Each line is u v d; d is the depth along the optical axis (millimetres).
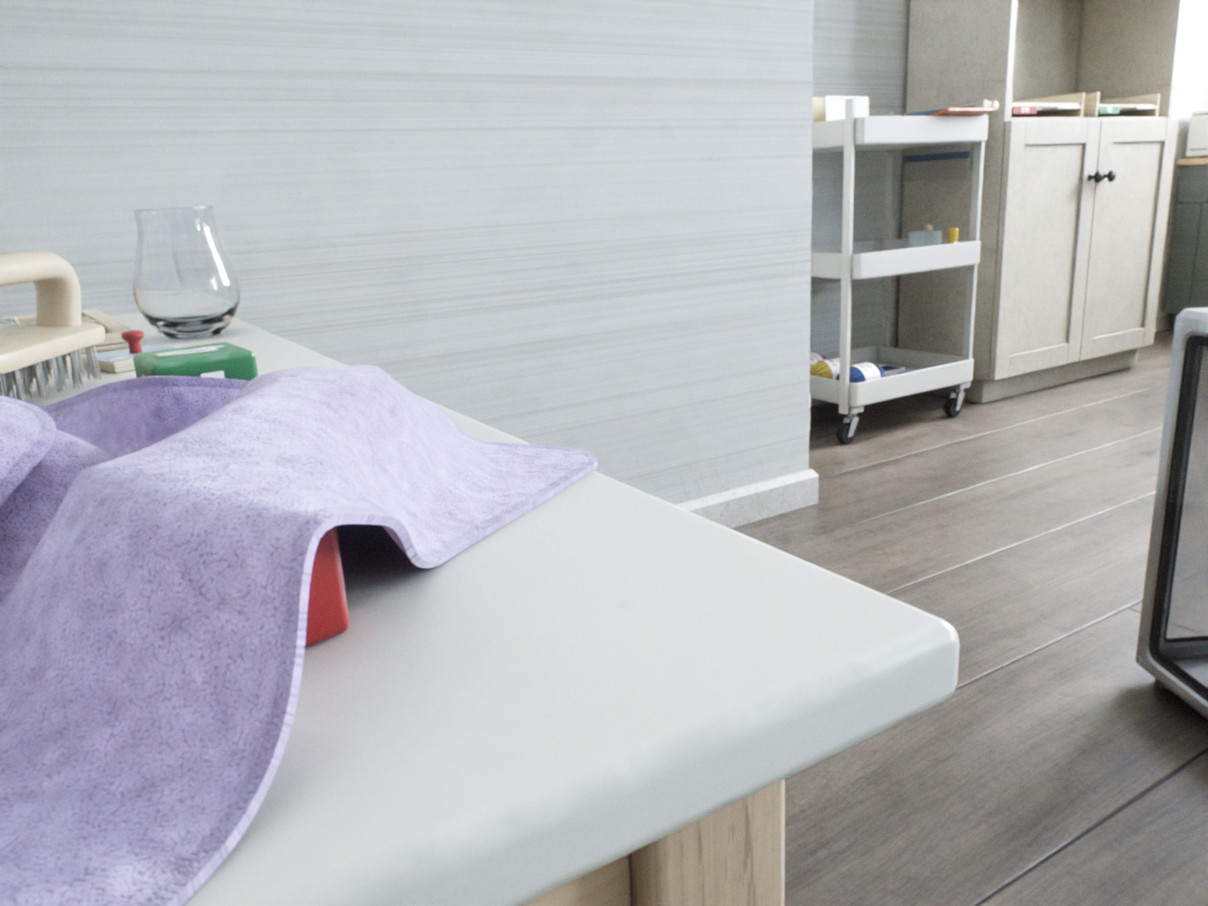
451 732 186
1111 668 1186
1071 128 2482
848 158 2073
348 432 273
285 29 1174
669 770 178
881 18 2515
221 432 234
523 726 187
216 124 1154
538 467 356
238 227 1192
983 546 1596
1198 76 3386
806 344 1768
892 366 2597
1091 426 2303
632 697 196
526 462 364
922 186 2611
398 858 152
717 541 279
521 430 1475
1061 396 2623
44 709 183
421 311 1346
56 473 287
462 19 1290
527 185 1394
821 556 1589
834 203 2563
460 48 1297
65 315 588
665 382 1608
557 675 206
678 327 1598
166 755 169
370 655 220
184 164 1144
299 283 1247
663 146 1507
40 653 193
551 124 1394
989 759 1015
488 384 1428
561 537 289
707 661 209
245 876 149
